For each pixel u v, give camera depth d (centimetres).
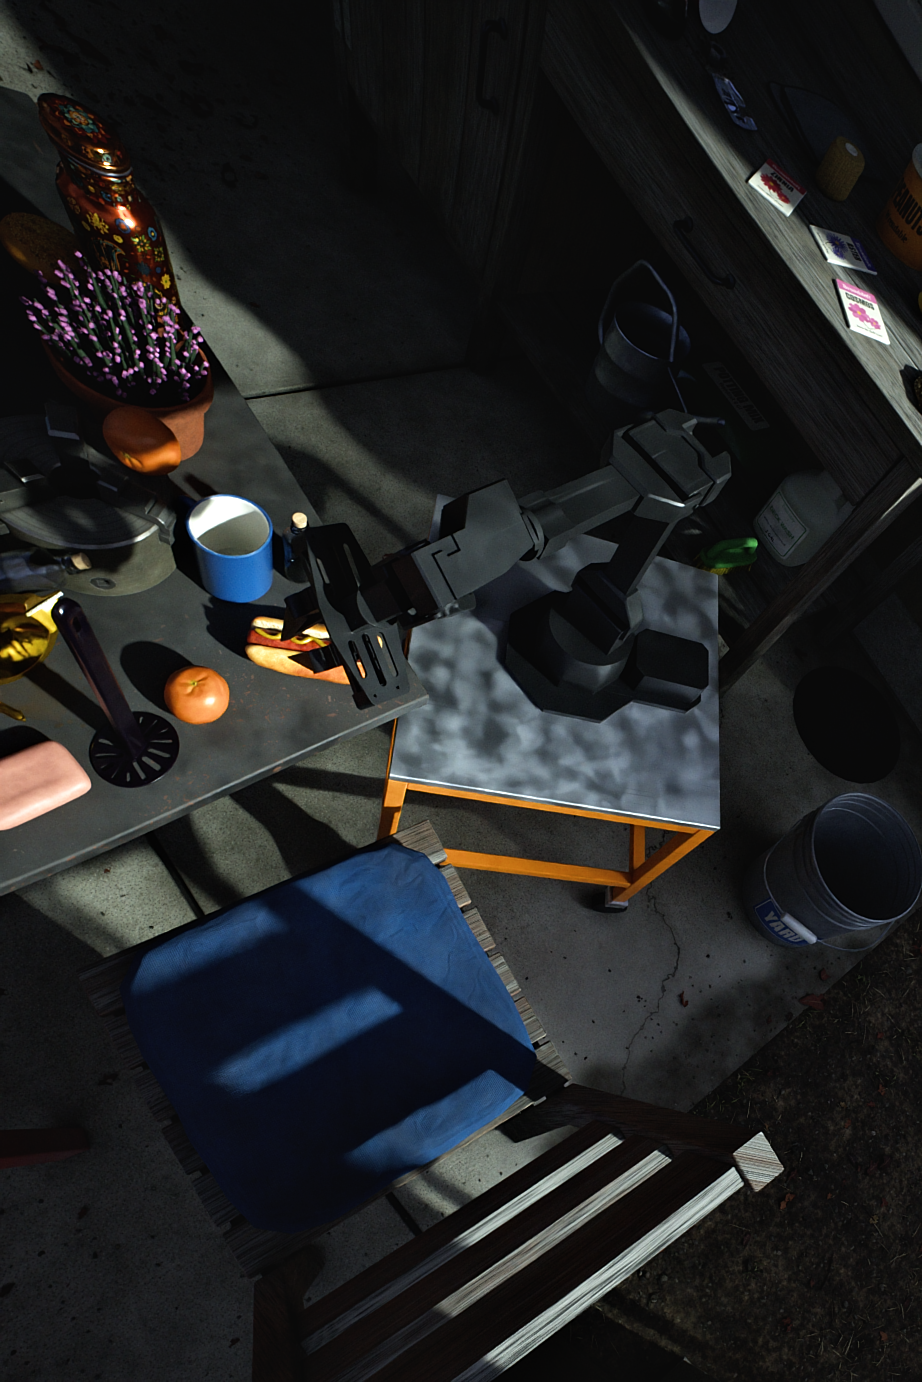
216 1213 77.7
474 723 101.8
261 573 81.0
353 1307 66.4
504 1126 137.1
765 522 176.2
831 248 117.2
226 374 89.5
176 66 159.9
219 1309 106.7
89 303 73.9
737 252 115.7
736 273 117.8
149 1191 106.5
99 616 75.5
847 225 123.3
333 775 138.0
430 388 170.5
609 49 111.9
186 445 82.3
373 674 61.7
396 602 56.3
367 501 155.2
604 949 156.4
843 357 112.9
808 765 196.1
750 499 183.1
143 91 154.3
